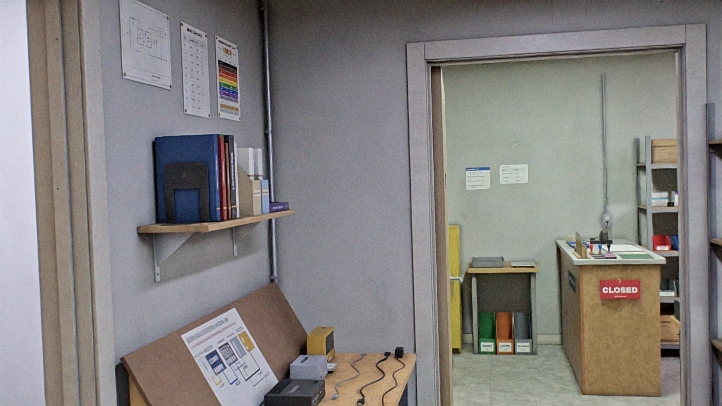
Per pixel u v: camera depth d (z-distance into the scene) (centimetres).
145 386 172.0
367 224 288.6
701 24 261.7
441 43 279.0
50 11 161.1
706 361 266.3
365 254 289.3
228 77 252.7
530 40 272.9
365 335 290.7
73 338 163.5
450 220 653.2
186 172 192.8
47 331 165.9
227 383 208.1
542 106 634.3
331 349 274.9
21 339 319.2
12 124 315.5
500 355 608.9
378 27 284.4
